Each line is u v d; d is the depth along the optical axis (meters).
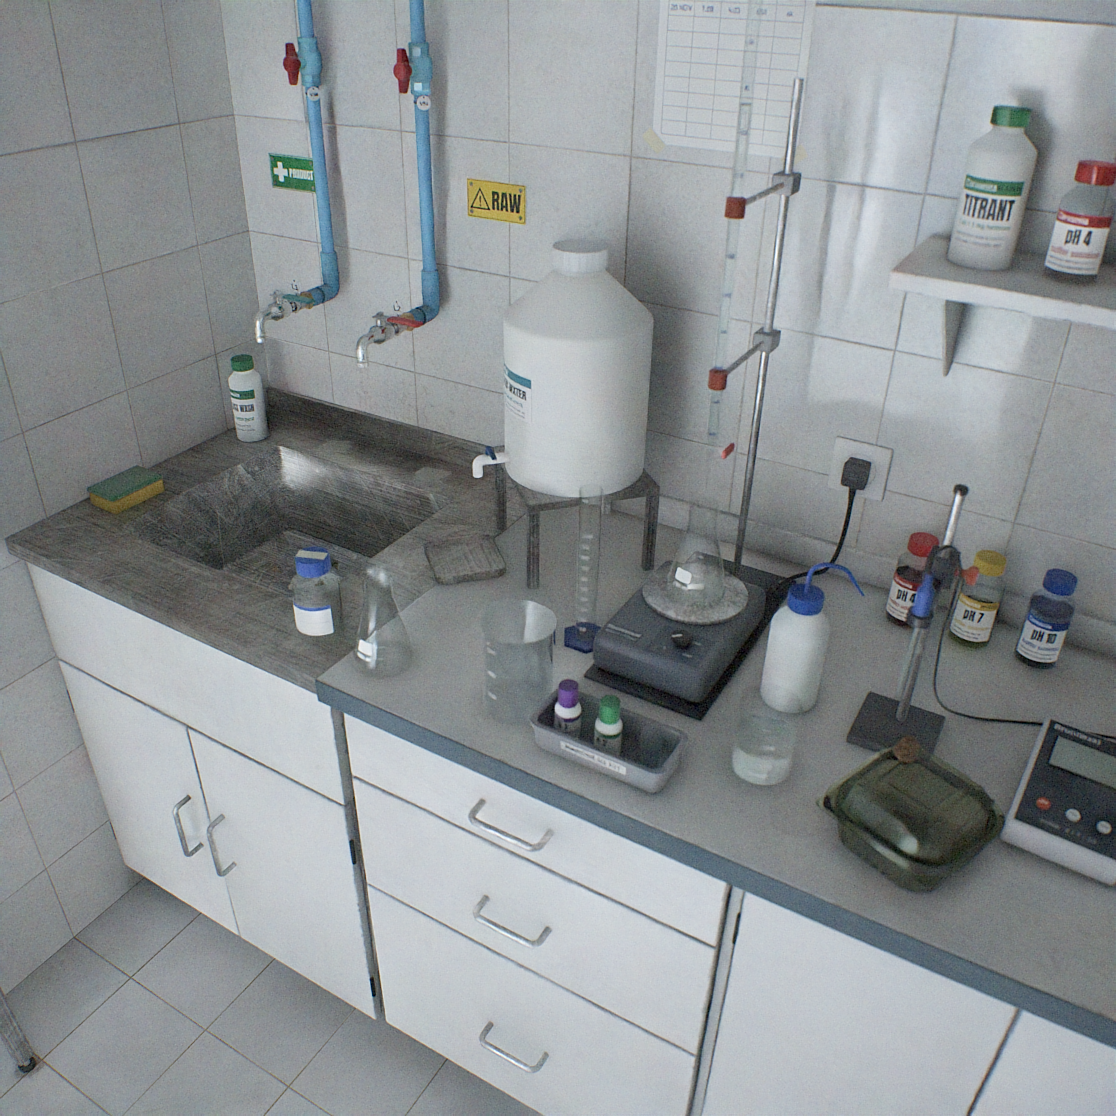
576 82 1.378
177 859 1.842
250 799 1.574
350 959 1.655
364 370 1.843
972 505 1.363
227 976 1.876
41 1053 1.724
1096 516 1.281
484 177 1.524
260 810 1.573
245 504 1.848
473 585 1.470
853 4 1.156
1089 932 0.952
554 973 1.348
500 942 1.383
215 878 1.790
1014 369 1.252
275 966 1.898
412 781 1.310
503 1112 1.661
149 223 1.640
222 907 1.835
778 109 1.254
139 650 1.540
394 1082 1.703
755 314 1.401
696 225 1.385
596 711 1.192
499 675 1.290
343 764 1.398
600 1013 1.336
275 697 1.392
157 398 1.761
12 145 1.395
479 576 1.477
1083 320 1.004
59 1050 1.731
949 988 0.987
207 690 1.484
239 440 1.888
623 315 1.310
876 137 1.211
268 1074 1.709
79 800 1.858
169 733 1.617
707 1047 1.277
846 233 1.284
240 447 1.862
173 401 1.794
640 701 1.250
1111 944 0.940
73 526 1.601
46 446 1.590
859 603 1.445
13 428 1.529
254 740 1.479
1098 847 0.999
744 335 1.424
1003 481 1.325
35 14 1.365
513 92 1.434
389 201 1.638
